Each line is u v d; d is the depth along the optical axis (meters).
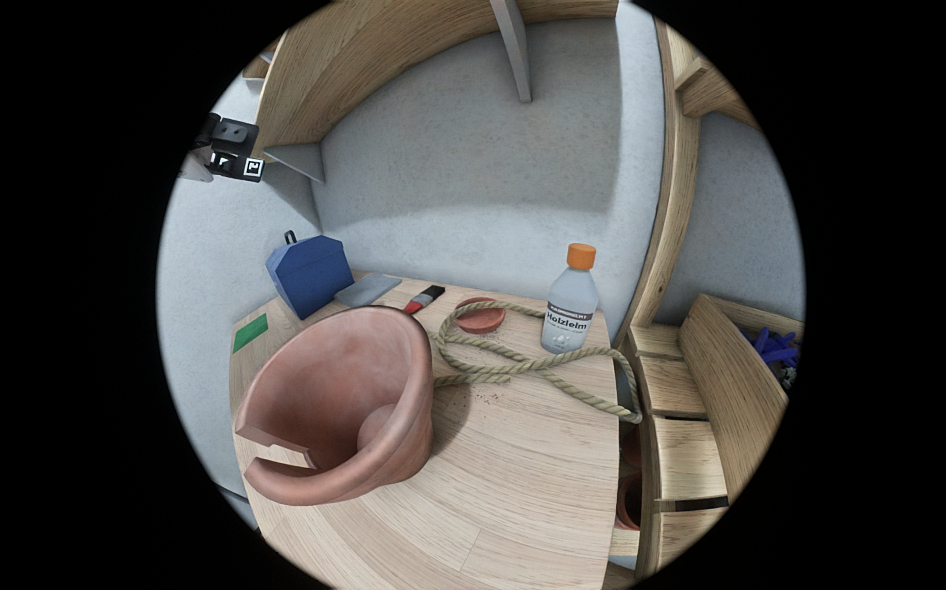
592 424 0.144
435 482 0.112
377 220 0.441
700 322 0.157
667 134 0.123
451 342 0.269
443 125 0.255
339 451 0.101
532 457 0.128
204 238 0.191
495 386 0.201
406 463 0.080
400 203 0.383
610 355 0.208
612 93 0.135
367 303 0.376
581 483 0.099
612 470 0.100
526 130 0.217
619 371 0.315
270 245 0.425
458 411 0.175
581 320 0.189
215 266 0.243
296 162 0.342
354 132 0.322
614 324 0.311
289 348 0.099
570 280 0.181
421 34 0.119
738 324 0.134
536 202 0.272
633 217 0.214
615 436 0.126
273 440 0.053
